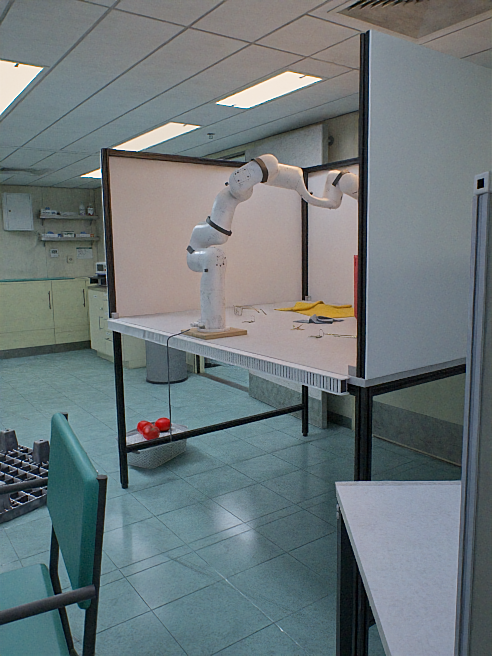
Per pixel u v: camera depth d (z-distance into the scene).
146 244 2.731
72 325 6.615
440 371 1.519
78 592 0.880
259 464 3.035
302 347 1.762
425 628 0.681
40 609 0.850
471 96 1.447
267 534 2.286
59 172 5.614
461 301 1.517
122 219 2.643
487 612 0.395
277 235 3.220
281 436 3.483
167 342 2.027
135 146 4.285
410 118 1.311
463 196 1.472
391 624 0.690
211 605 1.833
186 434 2.937
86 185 6.741
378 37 1.219
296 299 3.360
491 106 1.507
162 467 3.016
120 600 1.867
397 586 0.767
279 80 2.674
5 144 4.126
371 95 1.224
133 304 2.723
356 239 3.008
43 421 3.878
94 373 5.392
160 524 2.386
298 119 3.500
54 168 5.344
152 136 3.925
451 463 2.998
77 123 3.503
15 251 6.640
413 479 2.802
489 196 0.353
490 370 0.370
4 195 6.357
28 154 4.561
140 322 2.456
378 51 1.223
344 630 1.070
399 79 1.274
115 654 1.615
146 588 1.932
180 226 2.834
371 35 1.206
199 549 2.180
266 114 3.358
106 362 5.921
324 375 1.390
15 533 2.327
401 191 1.318
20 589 1.203
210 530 2.327
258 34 2.106
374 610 0.733
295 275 3.335
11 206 6.413
